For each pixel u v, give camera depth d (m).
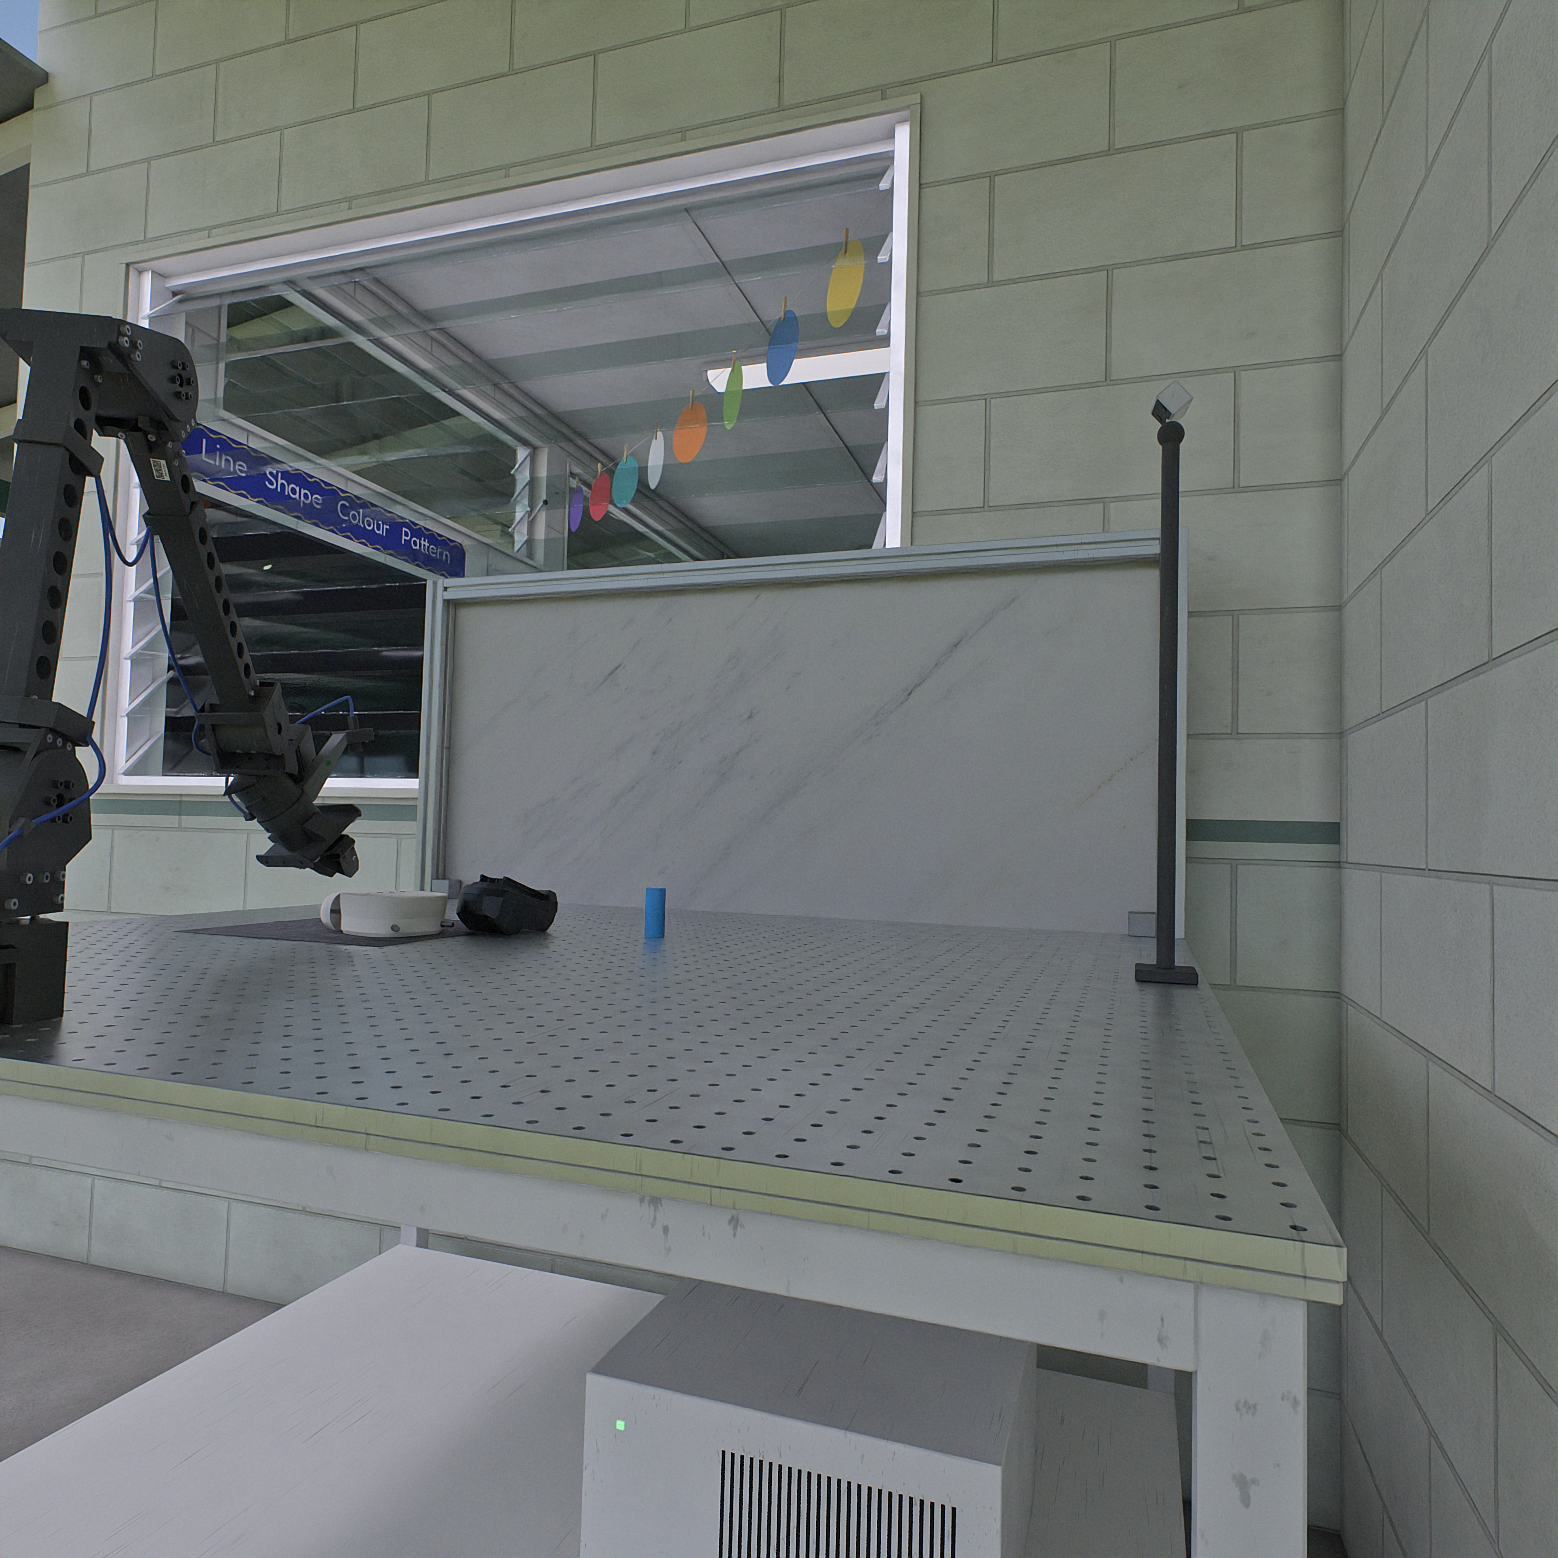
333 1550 1.095
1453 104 1.063
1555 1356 0.786
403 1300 1.671
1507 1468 0.878
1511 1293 0.872
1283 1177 0.426
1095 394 1.693
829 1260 0.424
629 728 1.844
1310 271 1.600
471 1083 0.546
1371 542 1.377
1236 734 1.599
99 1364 1.877
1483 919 0.945
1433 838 1.095
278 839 1.180
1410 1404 1.159
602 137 2.016
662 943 1.247
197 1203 2.199
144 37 2.425
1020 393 1.732
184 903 2.253
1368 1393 1.345
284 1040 0.641
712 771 1.785
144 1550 1.089
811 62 1.884
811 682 1.732
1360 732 1.424
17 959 0.668
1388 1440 1.248
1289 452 1.596
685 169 2.003
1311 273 1.599
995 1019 0.781
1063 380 1.711
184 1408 1.351
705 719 1.795
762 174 1.979
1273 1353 0.368
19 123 2.586
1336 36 1.605
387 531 3.549
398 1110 0.491
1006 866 1.608
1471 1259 0.968
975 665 1.641
